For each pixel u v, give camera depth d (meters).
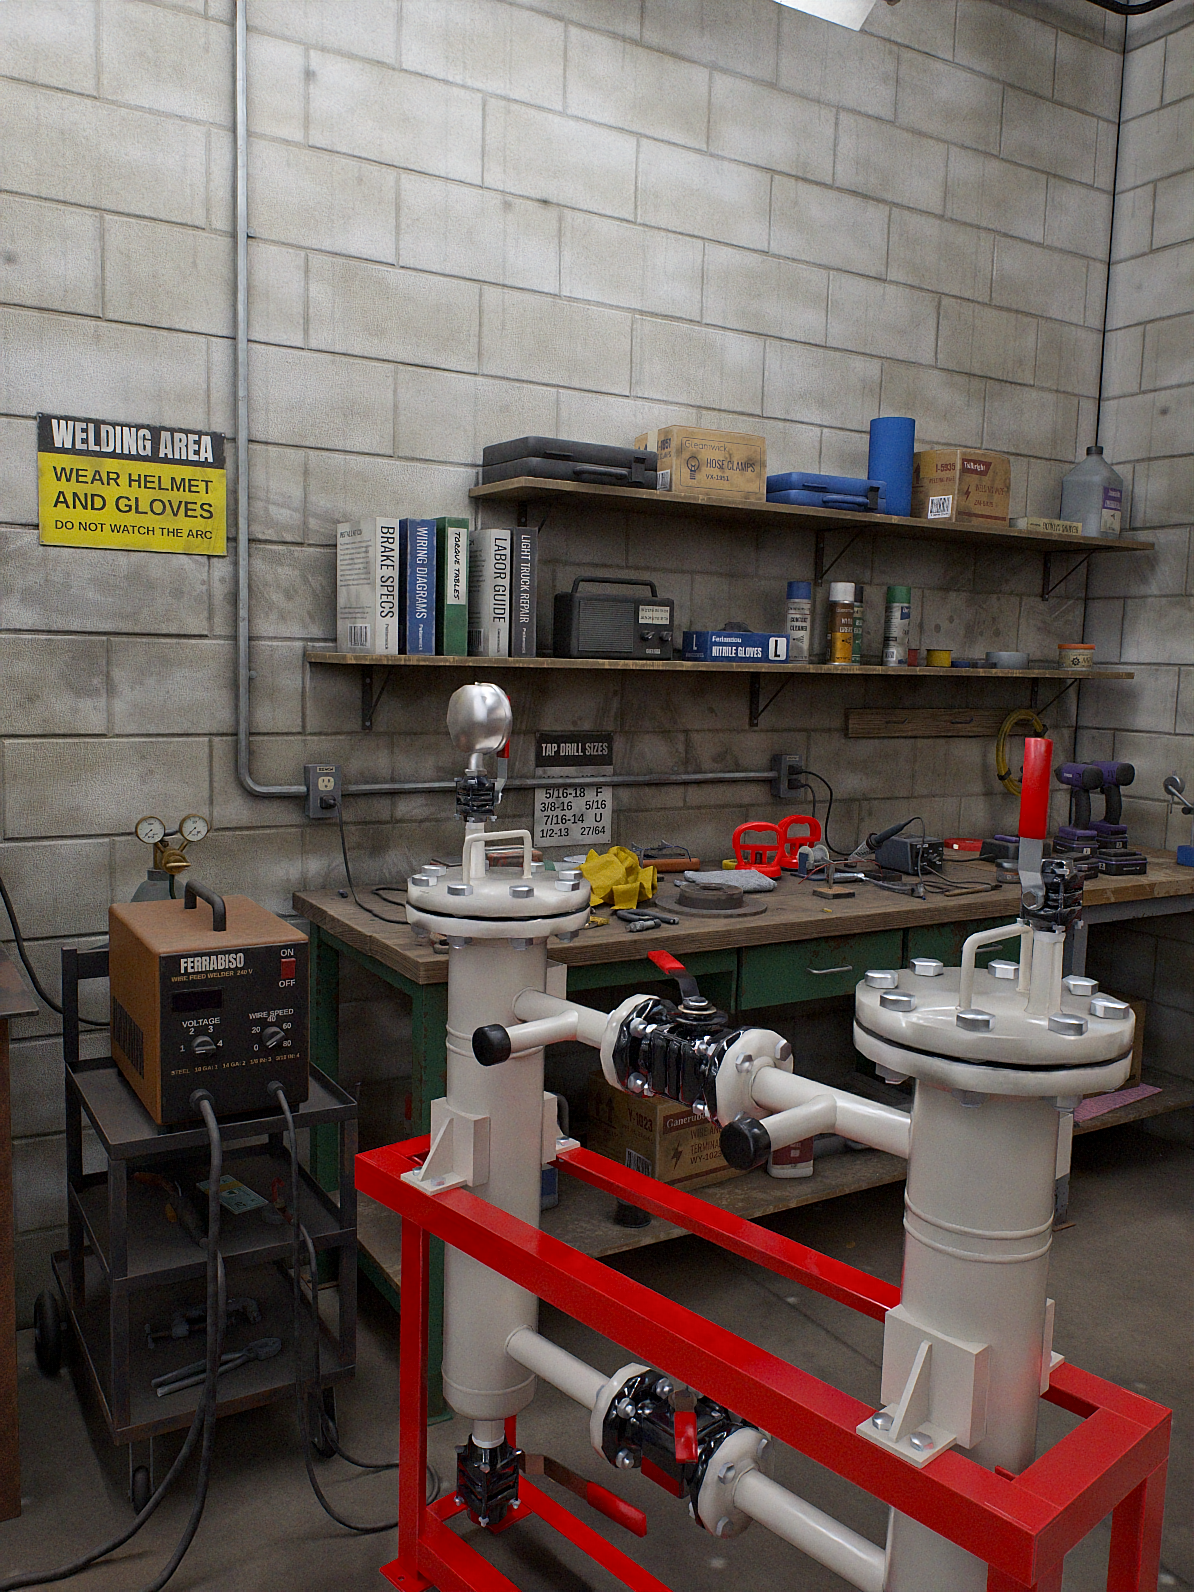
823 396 3.408
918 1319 1.255
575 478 2.769
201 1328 2.340
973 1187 1.206
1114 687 3.952
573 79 2.935
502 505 2.964
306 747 2.790
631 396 3.111
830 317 3.391
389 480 2.819
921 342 3.563
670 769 3.291
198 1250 2.138
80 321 2.465
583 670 3.125
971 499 3.409
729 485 3.003
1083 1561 2.032
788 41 3.225
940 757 3.785
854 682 3.578
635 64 3.012
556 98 2.918
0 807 2.492
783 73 3.228
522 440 2.728
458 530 2.681
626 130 3.021
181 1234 2.194
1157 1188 3.492
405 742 2.908
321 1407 2.139
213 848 2.712
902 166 3.458
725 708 3.358
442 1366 1.886
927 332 3.571
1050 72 3.698
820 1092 1.397
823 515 3.109
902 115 3.439
